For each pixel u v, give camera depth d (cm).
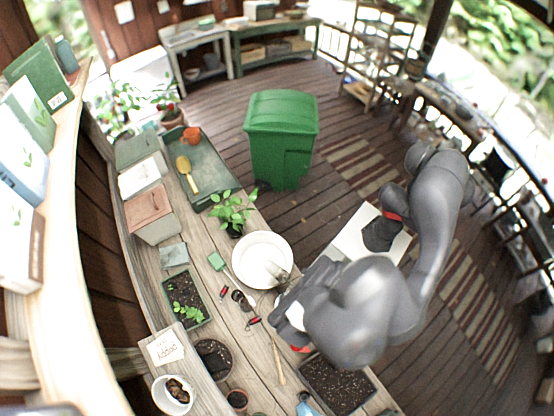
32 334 15.9
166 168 115.6
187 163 121.0
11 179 18.7
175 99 121.1
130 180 92.1
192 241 100.1
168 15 218.8
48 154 31.9
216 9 247.9
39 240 21.5
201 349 67.3
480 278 170.8
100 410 13.5
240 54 285.9
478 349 136.2
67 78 51.2
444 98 177.7
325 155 239.5
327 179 224.8
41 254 21.1
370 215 117.4
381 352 25.1
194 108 283.3
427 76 217.4
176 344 45.8
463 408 109.7
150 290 85.5
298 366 71.2
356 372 70.0
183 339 47.3
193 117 273.2
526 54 641.0
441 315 157.9
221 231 102.7
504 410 93.6
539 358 110.9
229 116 272.1
